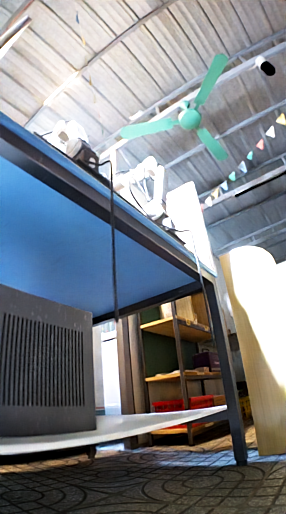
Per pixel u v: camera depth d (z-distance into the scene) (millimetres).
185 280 1178
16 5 1515
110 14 1737
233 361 3214
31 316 520
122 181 1245
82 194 603
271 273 1099
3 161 531
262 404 925
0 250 828
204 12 1750
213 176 3529
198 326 1923
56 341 548
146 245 823
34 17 1648
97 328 1795
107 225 783
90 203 633
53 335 548
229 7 1692
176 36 1952
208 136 2297
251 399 958
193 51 2065
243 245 5147
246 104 2590
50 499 586
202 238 1310
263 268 1129
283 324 994
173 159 3234
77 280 1075
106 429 542
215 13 1761
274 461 745
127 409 1479
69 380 534
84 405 537
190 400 1480
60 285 1101
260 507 430
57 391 498
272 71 1760
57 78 2191
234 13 1738
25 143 492
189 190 1473
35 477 803
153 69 2226
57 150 577
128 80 2306
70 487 711
